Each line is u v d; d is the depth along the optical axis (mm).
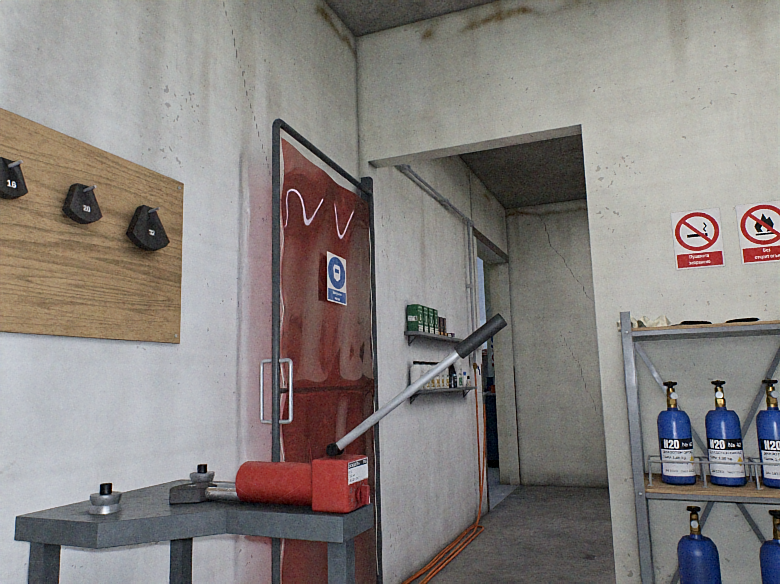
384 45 3269
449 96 3087
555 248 6530
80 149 1590
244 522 1228
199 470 1534
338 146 3029
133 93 1794
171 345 1854
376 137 3218
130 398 1691
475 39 3072
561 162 5371
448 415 4308
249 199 2291
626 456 2572
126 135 1755
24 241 1424
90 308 1578
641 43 2760
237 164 2239
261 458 2229
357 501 1210
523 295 6598
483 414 5192
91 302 1583
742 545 2376
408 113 3163
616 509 2561
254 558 2143
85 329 1559
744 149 2547
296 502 1237
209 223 2065
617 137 2748
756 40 2581
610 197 2727
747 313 2468
